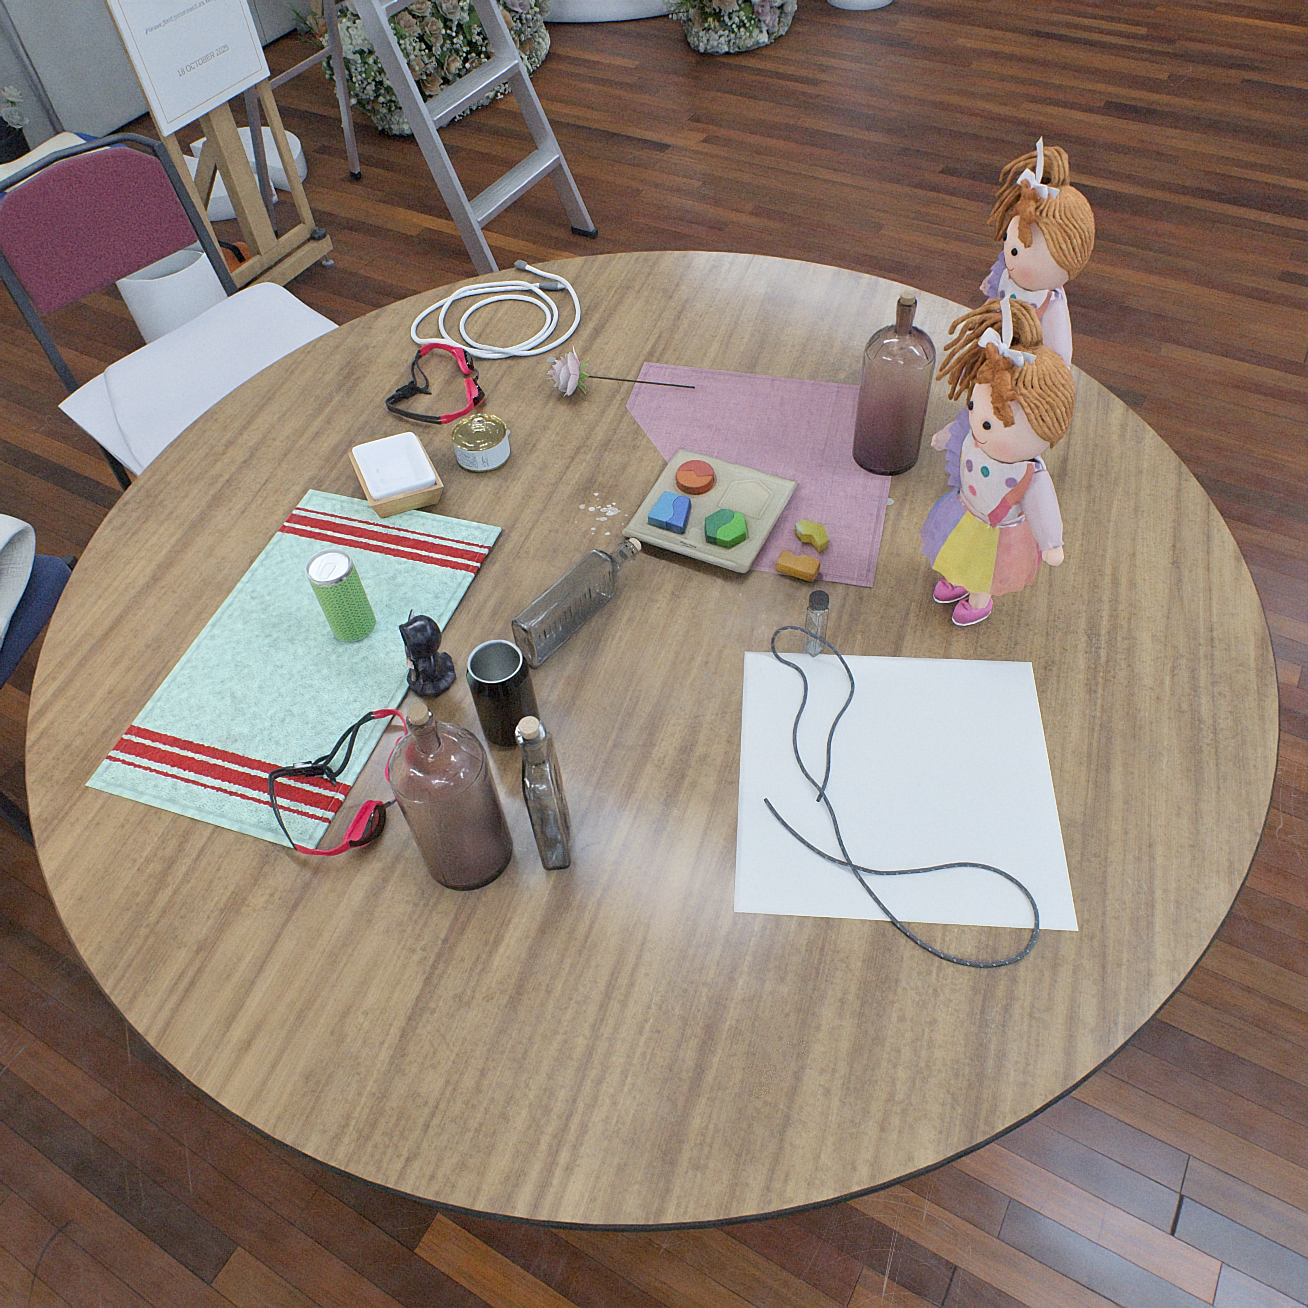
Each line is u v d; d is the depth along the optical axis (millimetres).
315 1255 1523
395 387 1588
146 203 2107
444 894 1057
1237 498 2391
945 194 3288
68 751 1186
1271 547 2292
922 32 4058
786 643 1244
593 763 1148
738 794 1117
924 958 995
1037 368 988
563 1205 873
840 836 1076
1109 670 1200
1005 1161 1555
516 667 1150
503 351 1613
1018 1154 1560
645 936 1020
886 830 1082
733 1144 898
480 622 1284
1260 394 2614
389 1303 1480
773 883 1050
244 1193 1580
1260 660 1201
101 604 1328
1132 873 1041
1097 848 1060
